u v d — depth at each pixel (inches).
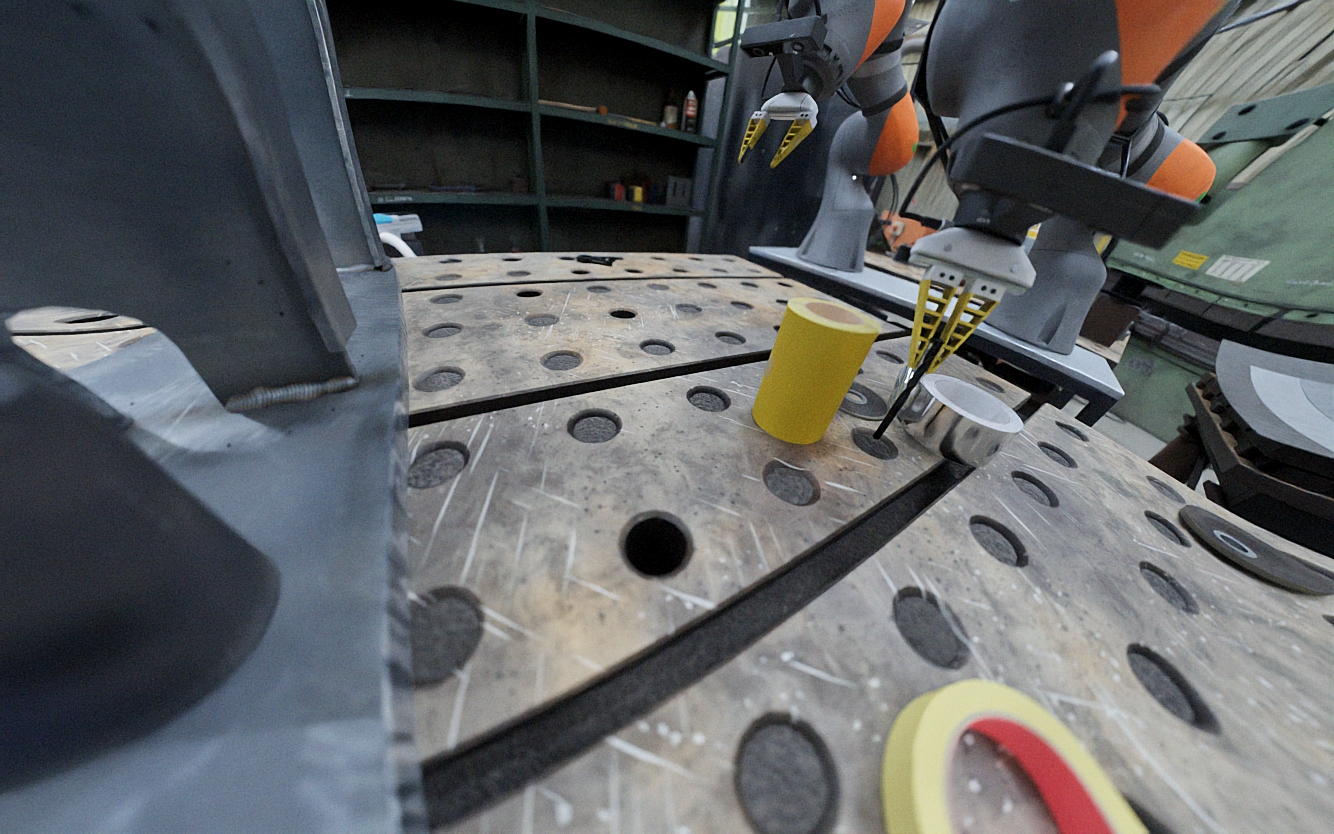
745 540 8.23
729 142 72.16
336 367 9.03
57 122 4.25
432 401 10.90
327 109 14.57
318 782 3.22
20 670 2.33
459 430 9.97
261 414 7.98
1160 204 4.93
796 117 17.07
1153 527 10.42
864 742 5.14
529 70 43.19
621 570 7.20
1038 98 6.24
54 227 4.68
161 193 5.04
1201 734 5.21
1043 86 6.22
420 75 42.94
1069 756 4.27
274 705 3.68
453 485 8.33
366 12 35.10
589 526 7.97
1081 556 8.95
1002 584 7.94
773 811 4.44
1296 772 4.99
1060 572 8.40
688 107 58.25
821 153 54.49
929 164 8.31
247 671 3.88
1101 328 39.30
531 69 43.18
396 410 8.98
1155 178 16.17
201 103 4.70
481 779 5.07
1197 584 8.38
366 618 4.85
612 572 7.14
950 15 7.20
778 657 6.16
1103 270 22.13
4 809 2.78
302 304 7.70
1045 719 4.73
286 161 6.00
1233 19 92.51
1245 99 92.60
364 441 7.83
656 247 81.95
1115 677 6.07
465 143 51.61
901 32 22.88
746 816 4.34
